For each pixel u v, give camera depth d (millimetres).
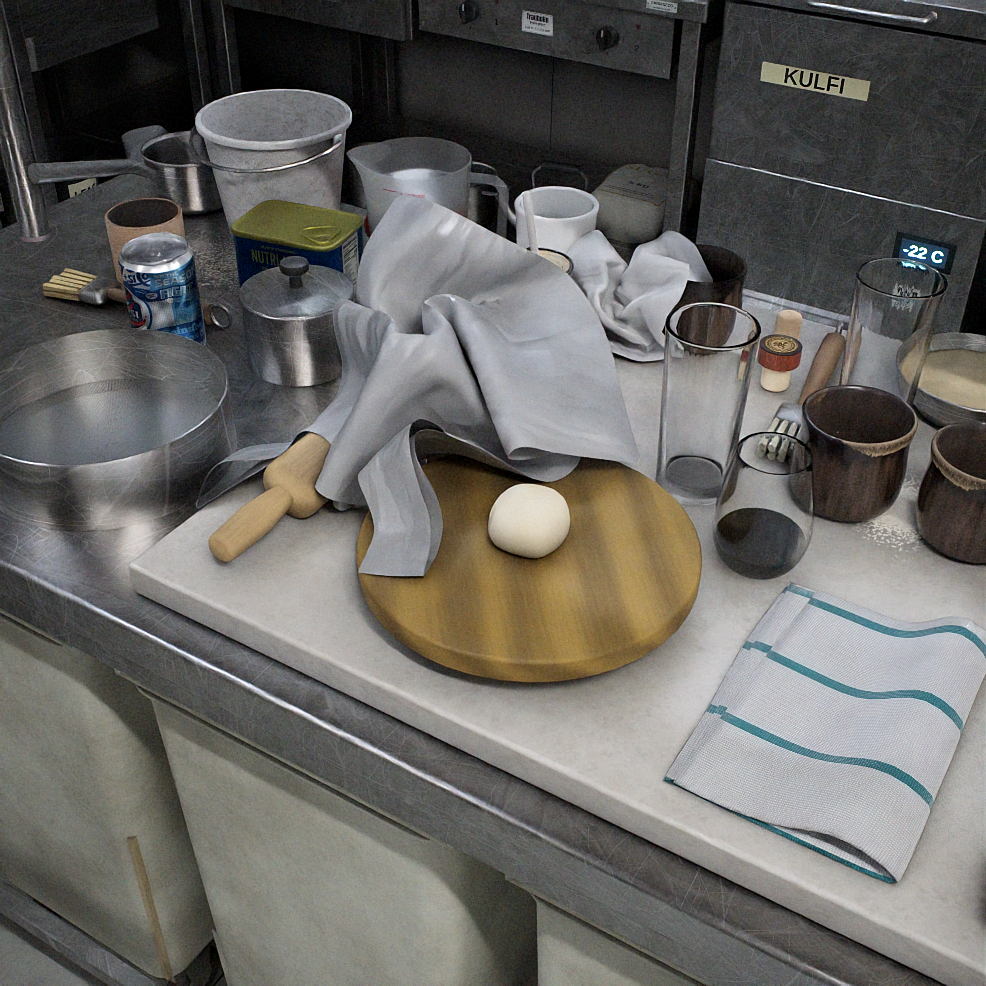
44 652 1176
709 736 801
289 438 1135
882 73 2181
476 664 819
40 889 1559
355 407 941
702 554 959
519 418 918
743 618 901
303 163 1318
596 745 804
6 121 1375
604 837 783
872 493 960
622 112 3263
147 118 3580
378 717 863
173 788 1351
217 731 1051
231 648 916
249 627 899
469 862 1021
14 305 1334
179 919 1460
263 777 1072
